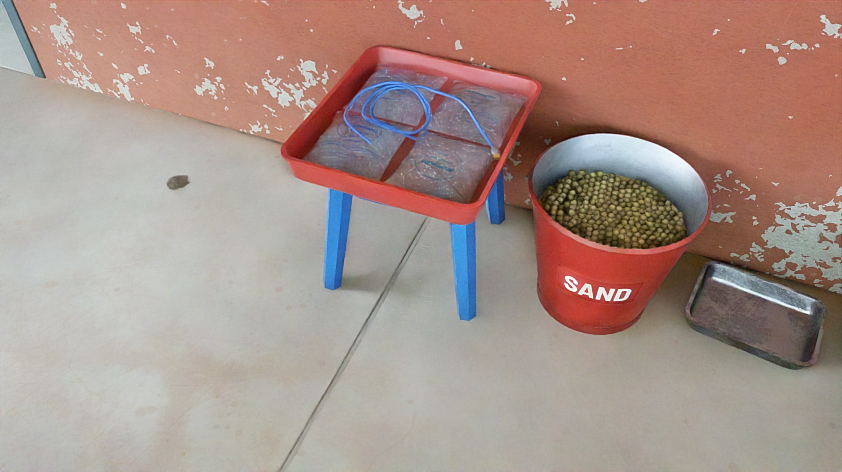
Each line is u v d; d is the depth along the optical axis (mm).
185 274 1298
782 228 1225
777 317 1230
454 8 1182
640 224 1134
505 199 1428
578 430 1080
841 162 1104
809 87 1045
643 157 1190
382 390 1128
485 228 1383
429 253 1336
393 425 1085
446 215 1007
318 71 1390
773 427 1085
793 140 1110
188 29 1448
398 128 1111
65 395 1120
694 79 1105
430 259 1326
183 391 1126
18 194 1448
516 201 1420
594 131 1239
